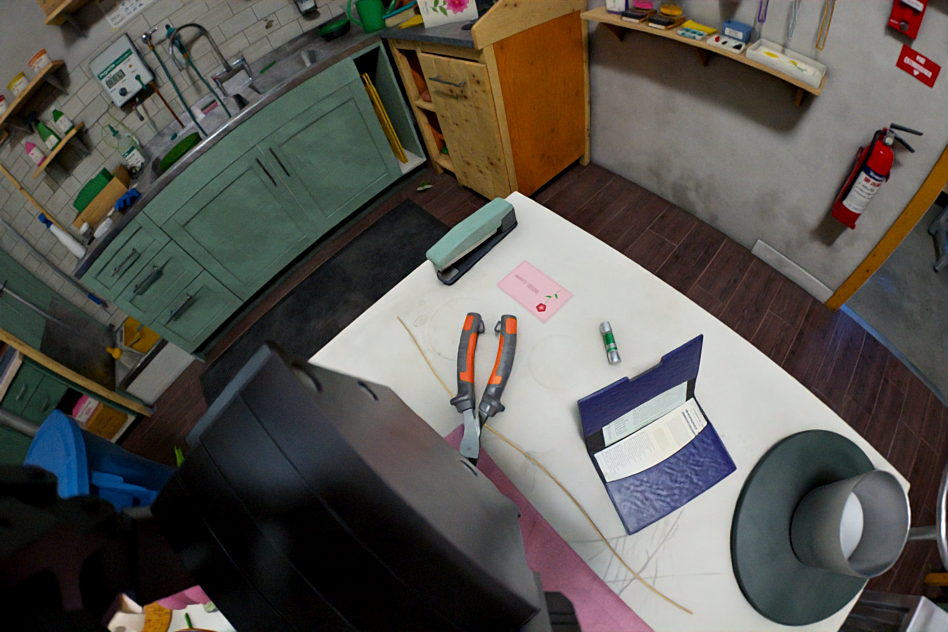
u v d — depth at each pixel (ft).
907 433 2.524
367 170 5.874
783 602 0.673
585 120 5.341
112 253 3.464
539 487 1.145
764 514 0.863
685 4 2.862
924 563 1.529
